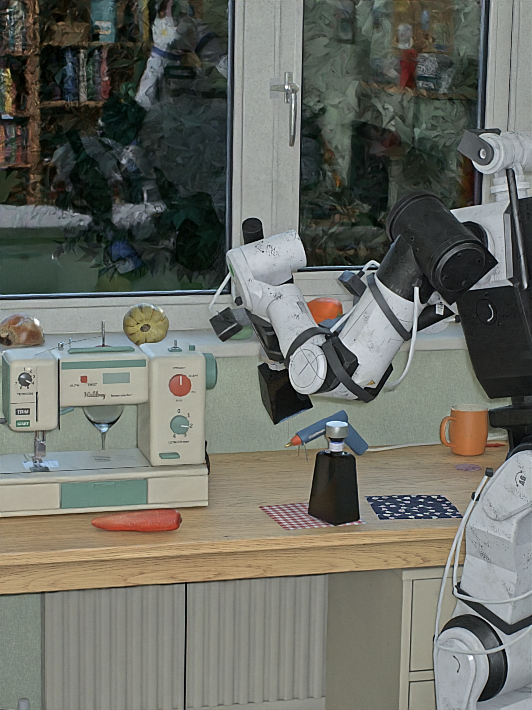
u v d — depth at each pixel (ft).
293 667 12.952
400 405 13.117
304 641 12.923
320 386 9.176
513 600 9.438
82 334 12.868
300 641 12.919
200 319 13.129
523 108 13.440
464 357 13.171
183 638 12.686
